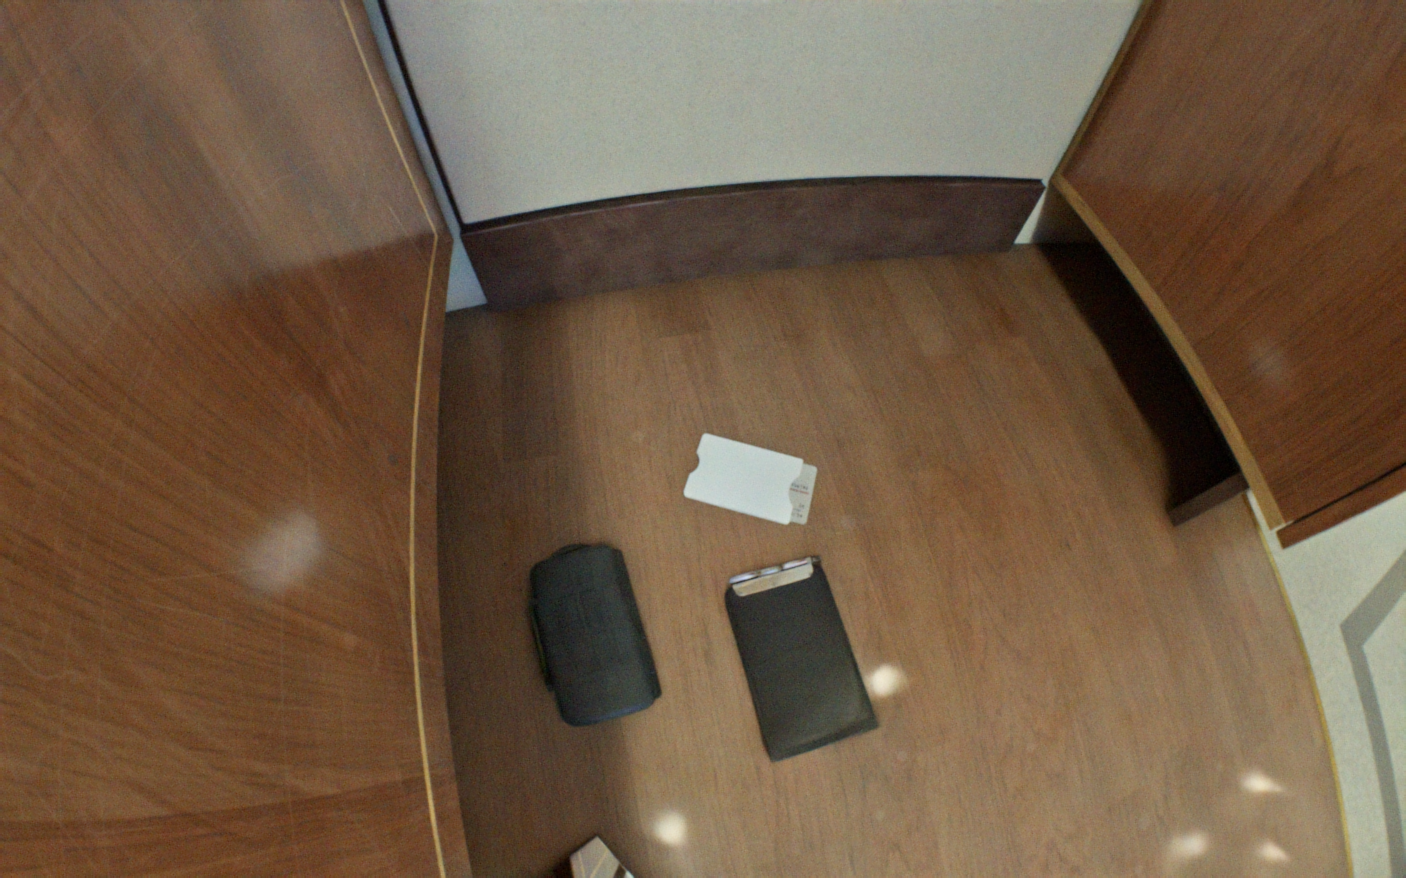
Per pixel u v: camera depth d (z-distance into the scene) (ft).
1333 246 0.736
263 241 0.522
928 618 1.307
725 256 1.756
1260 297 0.987
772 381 1.638
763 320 1.751
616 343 1.690
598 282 1.737
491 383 1.610
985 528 1.427
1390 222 0.569
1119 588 1.335
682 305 1.772
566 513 1.421
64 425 0.235
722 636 1.282
